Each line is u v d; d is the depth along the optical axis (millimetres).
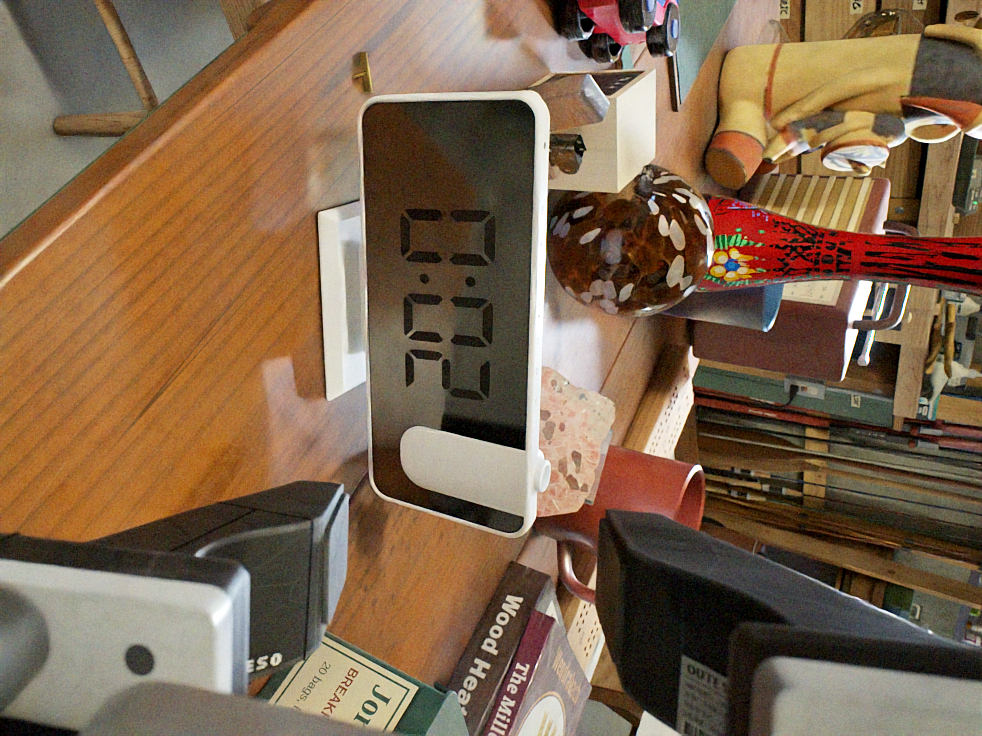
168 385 288
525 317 302
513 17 448
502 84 449
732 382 3125
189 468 303
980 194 2444
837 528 3890
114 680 69
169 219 278
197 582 72
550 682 520
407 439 348
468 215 304
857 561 3738
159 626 68
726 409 3635
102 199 255
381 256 332
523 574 547
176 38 1198
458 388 327
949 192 1981
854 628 87
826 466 3728
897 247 527
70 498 262
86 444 264
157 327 281
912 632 87
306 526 118
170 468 295
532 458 317
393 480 360
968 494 3427
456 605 502
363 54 344
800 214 835
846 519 3898
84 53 1082
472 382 323
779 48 765
